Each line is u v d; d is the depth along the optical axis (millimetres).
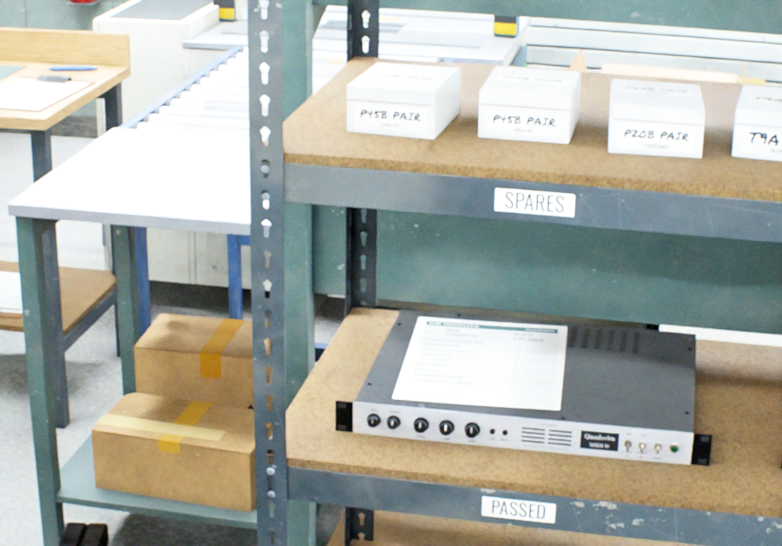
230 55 4269
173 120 3613
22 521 3558
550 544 3151
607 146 1841
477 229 2555
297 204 2573
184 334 3467
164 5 4641
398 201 1786
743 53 5845
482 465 1925
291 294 2633
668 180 1717
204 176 3180
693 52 5885
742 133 1802
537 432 1955
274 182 1806
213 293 4940
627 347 2169
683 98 1831
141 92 4501
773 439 1998
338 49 4322
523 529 3208
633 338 2199
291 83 2500
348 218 2342
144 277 3741
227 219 2926
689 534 1859
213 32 4518
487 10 2425
